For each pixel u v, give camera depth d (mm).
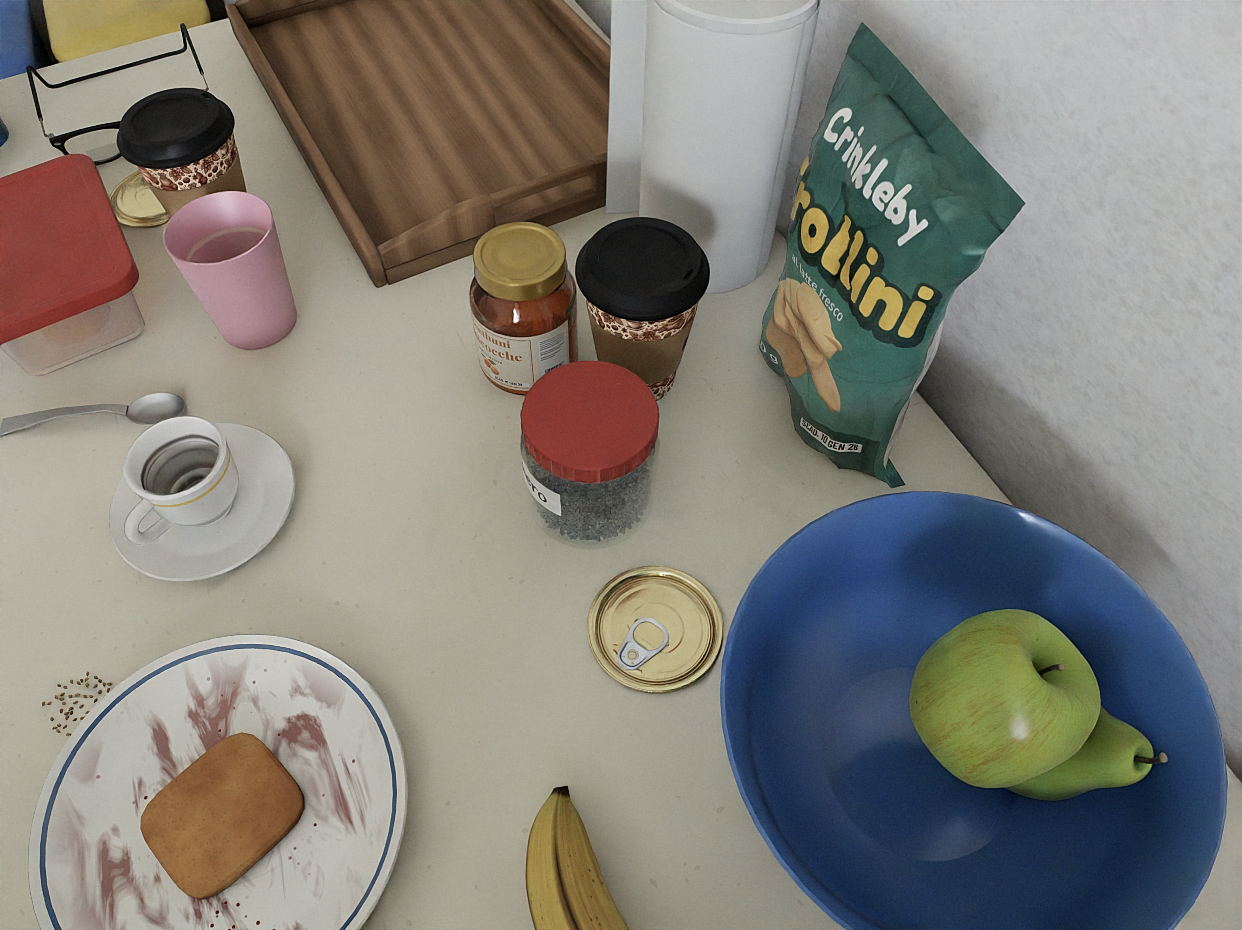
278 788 475
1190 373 459
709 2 533
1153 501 513
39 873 445
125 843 466
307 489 600
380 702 499
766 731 474
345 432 627
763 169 618
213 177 657
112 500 574
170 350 667
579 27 863
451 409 640
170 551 565
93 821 471
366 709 501
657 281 556
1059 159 486
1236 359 431
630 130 685
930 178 451
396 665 532
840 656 514
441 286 707
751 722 464
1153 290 462
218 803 469
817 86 659
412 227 734
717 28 529
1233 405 442
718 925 456
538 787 494
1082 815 455
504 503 597
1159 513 512
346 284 707
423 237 689
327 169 734
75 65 879
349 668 510
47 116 831
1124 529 542
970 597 516
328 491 600
